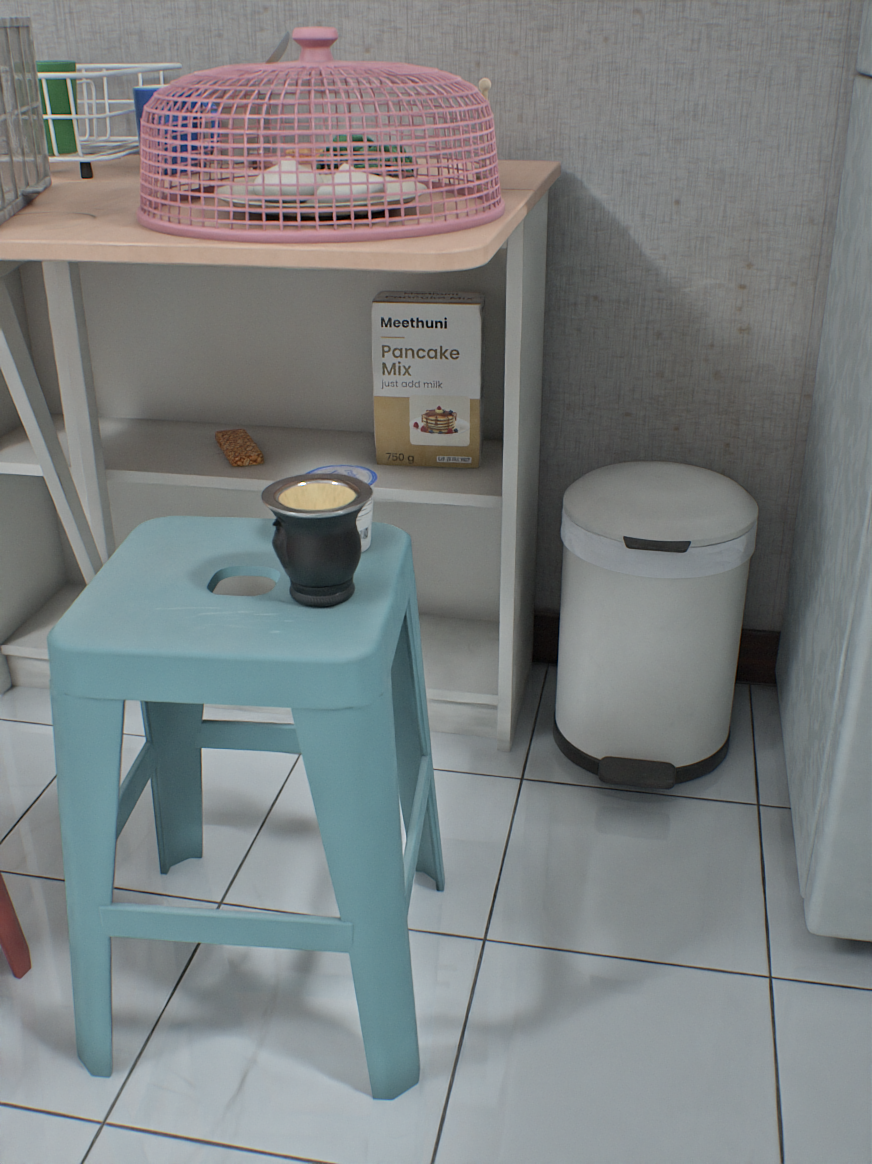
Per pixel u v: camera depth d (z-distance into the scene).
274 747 1.283
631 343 1.565
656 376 1.578
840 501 1.214
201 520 1.147
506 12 1.419
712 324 1.533
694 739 1.486
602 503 1.404
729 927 1.270
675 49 1.400
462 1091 1.077
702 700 1.464
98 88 1.555
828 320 1.416
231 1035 1.137
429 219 1.054
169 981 1.201
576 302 1.556
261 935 1.009
